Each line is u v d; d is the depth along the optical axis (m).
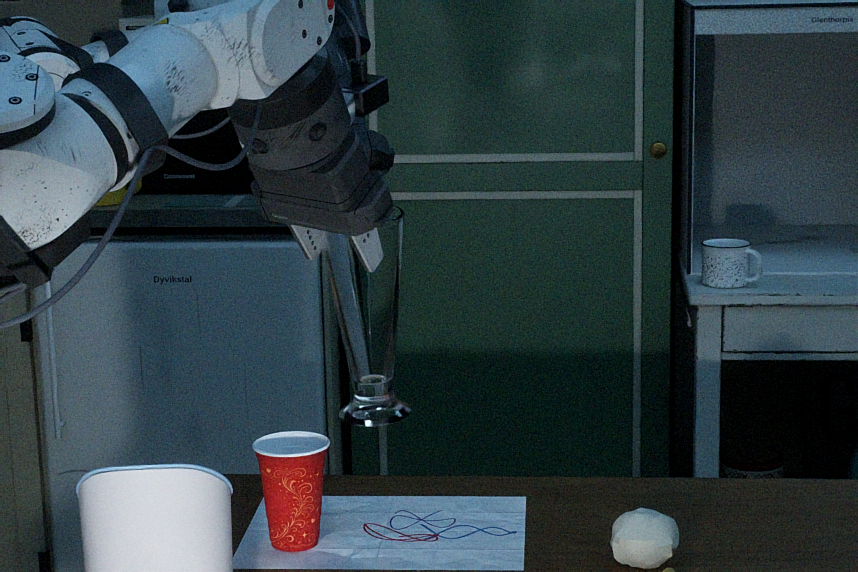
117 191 2.992
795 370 3.535
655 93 2.924
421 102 2.971
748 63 3.367
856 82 3.357
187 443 3.034
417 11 2.934
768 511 1.704
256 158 1.209
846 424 3.469
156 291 2.973
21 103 0.924
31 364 3.046
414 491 1.789
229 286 2.959
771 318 2.847
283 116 1.169
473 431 3.103
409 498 1.766
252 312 2.966
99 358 3.012
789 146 3.398
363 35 1.522
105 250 2.964
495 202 3.000
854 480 1.795
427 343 3.072
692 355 3.471
